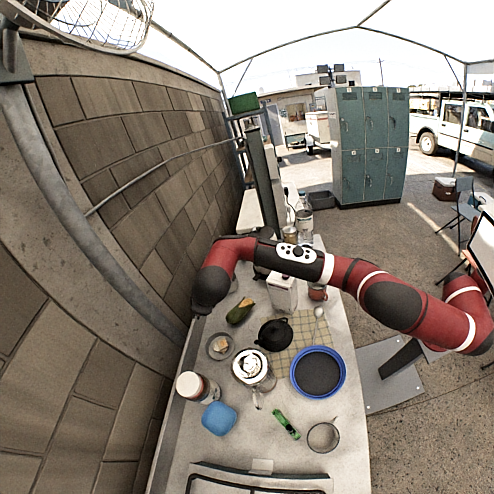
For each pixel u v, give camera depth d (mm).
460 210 1258
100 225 531
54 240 367
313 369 497
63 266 387
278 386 492
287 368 531
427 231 1780
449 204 1981
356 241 2083
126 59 580
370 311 314
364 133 1899
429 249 1576
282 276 616
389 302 282
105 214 556
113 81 537
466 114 1888
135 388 520
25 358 224
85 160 470
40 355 263
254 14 815
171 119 1027
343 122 1877
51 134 334
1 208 223
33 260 303
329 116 2124
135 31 533
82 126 440
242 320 733
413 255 1615
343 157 2168
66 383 300
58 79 303
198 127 1462
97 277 496
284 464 294
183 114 1195
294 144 6825
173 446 370
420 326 255
